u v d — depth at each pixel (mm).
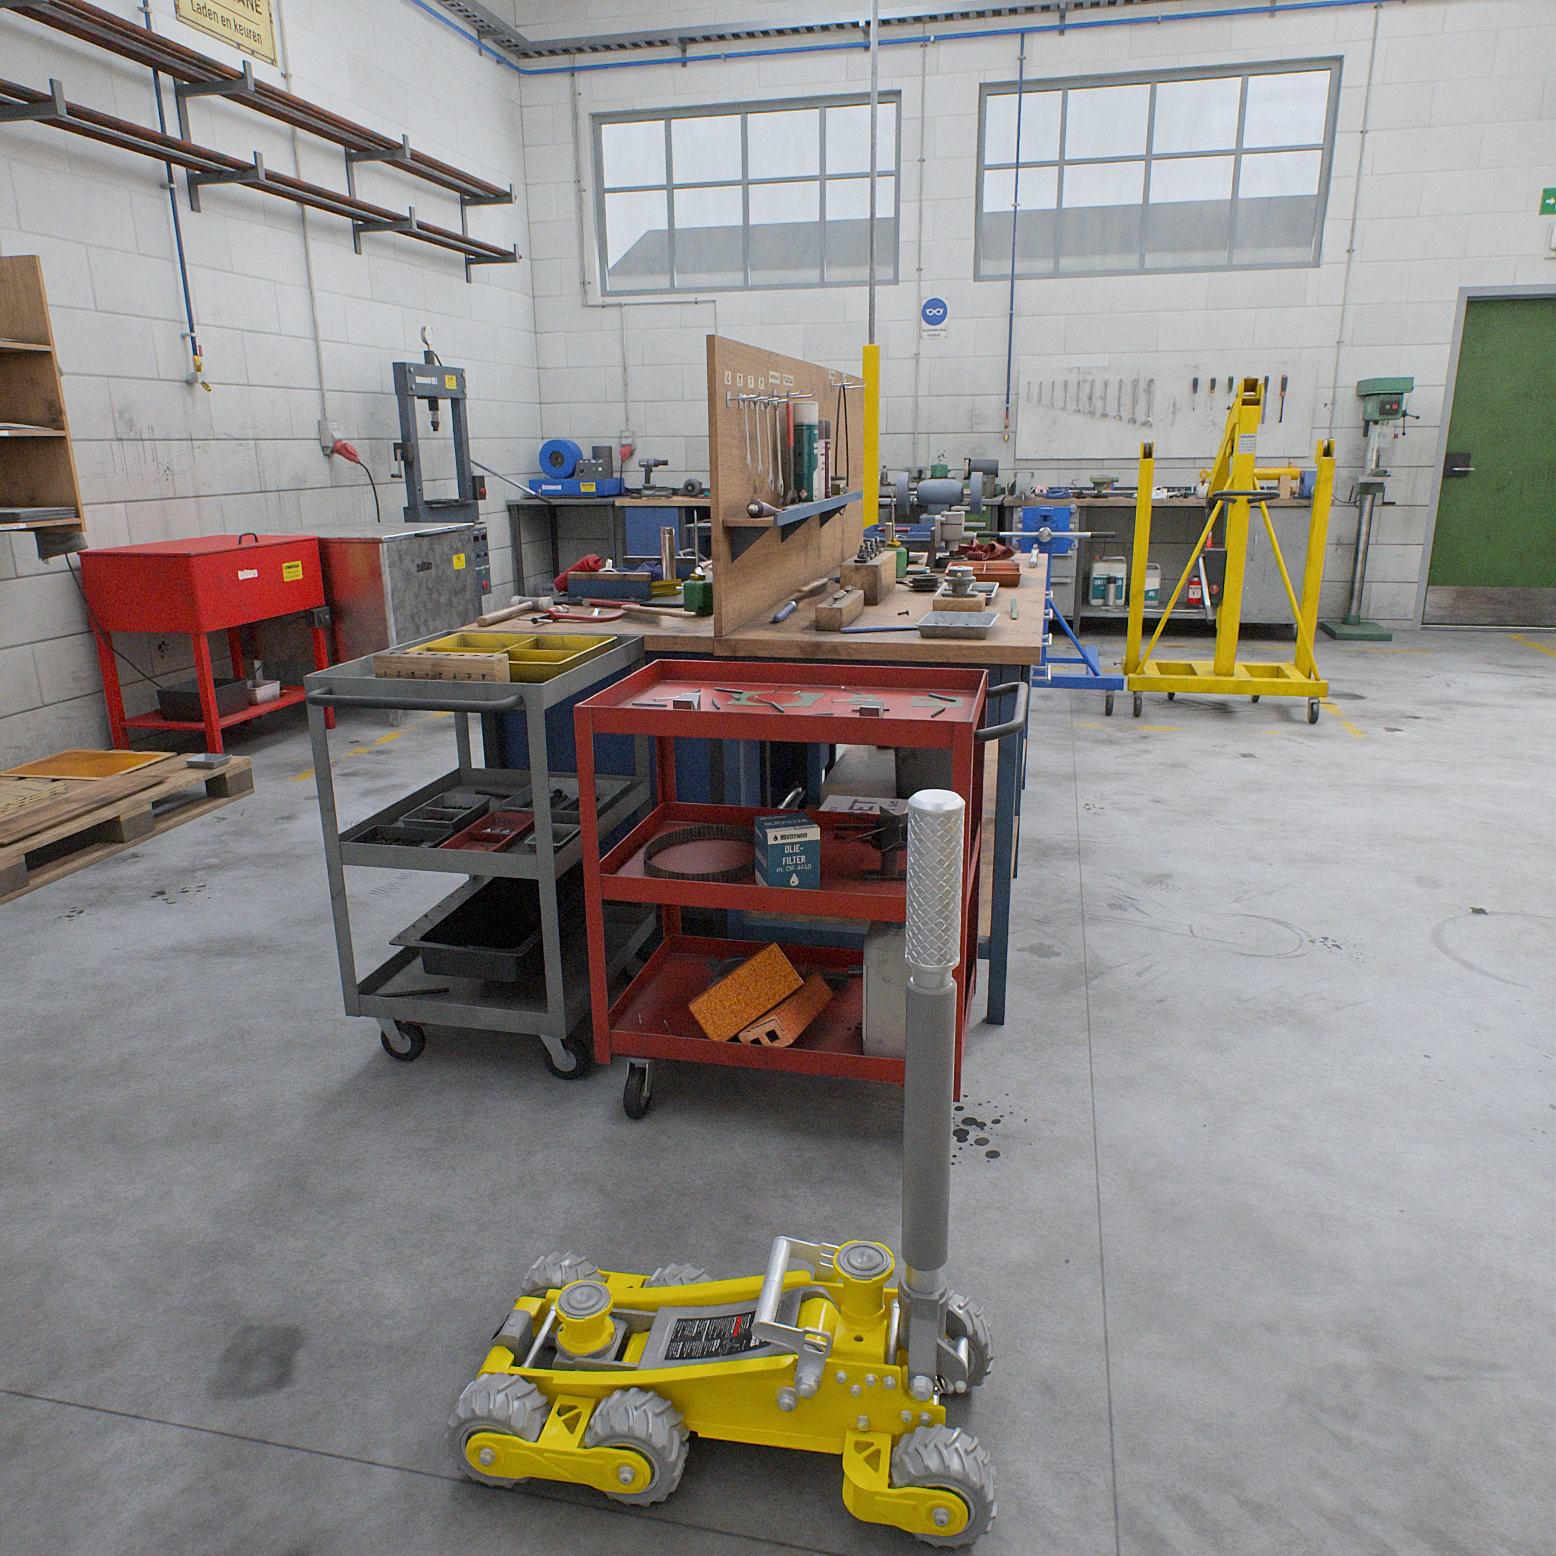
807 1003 2277
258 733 5466
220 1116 2349
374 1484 1514
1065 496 7503
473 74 7607
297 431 6026
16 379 4096
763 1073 2483
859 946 2698
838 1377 1454
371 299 6612
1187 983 2867
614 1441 1444
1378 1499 1476
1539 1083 2410
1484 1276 1863
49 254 4504
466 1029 2684
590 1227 2003
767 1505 1478
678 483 8764
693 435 8643
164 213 5066
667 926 2686
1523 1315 1780
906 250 7977
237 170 5127
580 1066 2442
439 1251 1949
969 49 7569
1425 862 3652
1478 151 7115
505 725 3005
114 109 4775
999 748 2499
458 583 5993
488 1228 2004
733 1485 1506
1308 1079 2435
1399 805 4211
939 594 2859
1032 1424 1594
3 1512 1482
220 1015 2765
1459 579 7913
